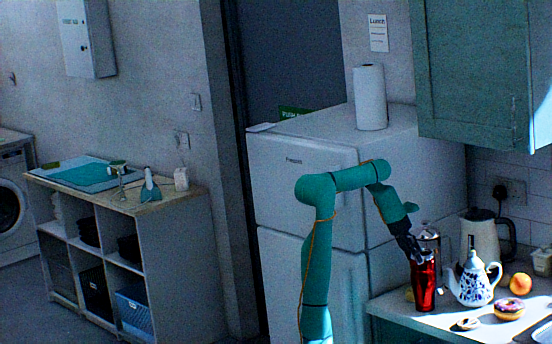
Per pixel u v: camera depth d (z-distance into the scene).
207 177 4.946
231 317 5.134
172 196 4.880
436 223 3.436
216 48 4.704
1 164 6.505
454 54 3.029
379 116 3.290
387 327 3.232
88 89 5.731
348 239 3.194
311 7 4.254
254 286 5.108
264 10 4.519
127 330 5.195
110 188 5.137
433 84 3.136
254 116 4.806
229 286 5.064
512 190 3.373
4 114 6.898
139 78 5.220
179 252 4.913
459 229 3.530
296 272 3.474
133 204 4.816
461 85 3.042
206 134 4.846
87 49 5.290
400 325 3.177
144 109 5.265
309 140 3.275
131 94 5.335
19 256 6.711
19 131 6.752
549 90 2.899
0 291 6.199
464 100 3.050
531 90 2.839
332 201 2.740
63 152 6.246
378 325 3.267
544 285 3.184
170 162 5.196
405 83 3.671
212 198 4.962
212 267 5.068
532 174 3.295
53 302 5.926
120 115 5.499
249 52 4.698
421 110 3.200
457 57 3.023
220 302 5.141
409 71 3.637
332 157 3.146
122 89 5.401
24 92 6.504
